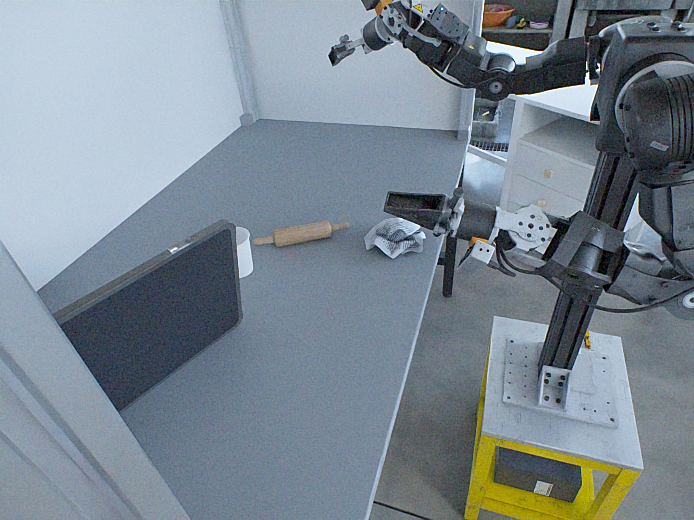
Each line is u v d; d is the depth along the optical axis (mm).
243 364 833
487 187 2728
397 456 1456
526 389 1062
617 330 1801
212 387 797
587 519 1115
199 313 761
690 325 1796
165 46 1316
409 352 829
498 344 1184
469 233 622
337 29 1498
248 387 792
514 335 1204
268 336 883
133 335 661
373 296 952
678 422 1483
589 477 1233
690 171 528
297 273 1028
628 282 583
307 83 1645
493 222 612
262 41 1600
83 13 1054
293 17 1517
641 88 526
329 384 786
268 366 826
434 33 848
